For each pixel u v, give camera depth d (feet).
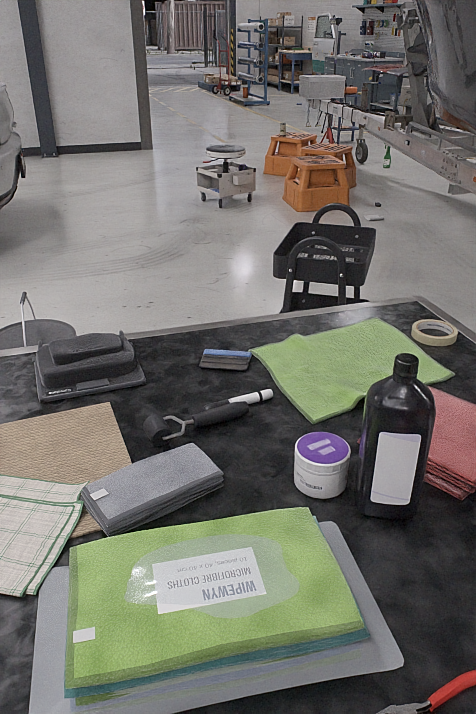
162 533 2.462
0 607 2.374
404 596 2.415
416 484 2.661
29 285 12.348
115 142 25.139
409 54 17.838
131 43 23.612
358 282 6.311
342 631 2.083
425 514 2.818
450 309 11.269
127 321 10.844
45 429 3.389
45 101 23.308
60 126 24.256
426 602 2.390
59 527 2.709
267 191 19.219
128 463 3.126
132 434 3.372
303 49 46.472
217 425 3.446
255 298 11.739
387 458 2.598
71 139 24.597
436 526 2.751
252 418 3.506
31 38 22.219
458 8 10.576
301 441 2.955
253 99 39.720
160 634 2.052
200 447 3.267
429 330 4.505
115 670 1.952
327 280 6.388
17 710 2.017
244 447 3.266
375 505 2.741
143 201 18.169
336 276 6.339
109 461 3.140
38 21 22.394
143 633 2.056
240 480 3.030
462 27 10.605
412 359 2.464
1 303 11.555
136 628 2.070
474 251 14.128
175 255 13.928
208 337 4.412
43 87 23.068
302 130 30.126
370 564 2.558
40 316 11.037
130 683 1.960
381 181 20.400
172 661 1.974
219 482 2.948
